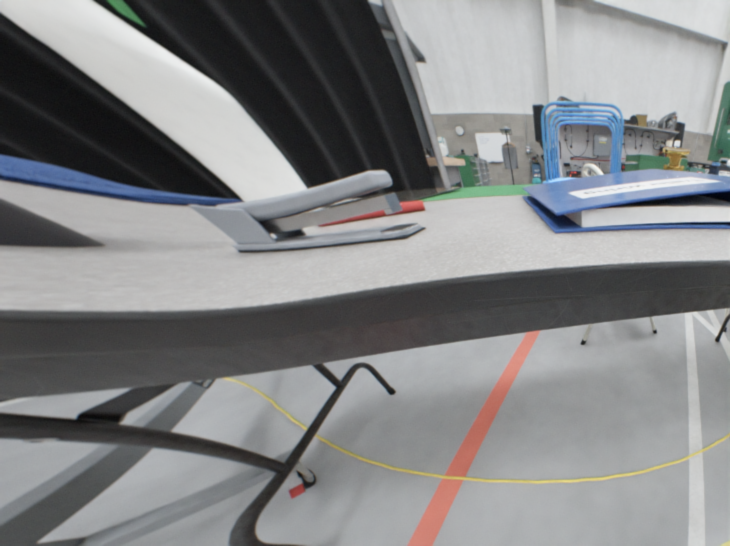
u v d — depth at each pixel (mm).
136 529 453
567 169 3820
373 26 774
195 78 332
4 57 741
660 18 6137
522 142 7636
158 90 325
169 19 700
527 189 326
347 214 158
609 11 5897
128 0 711
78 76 739
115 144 811
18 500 451
